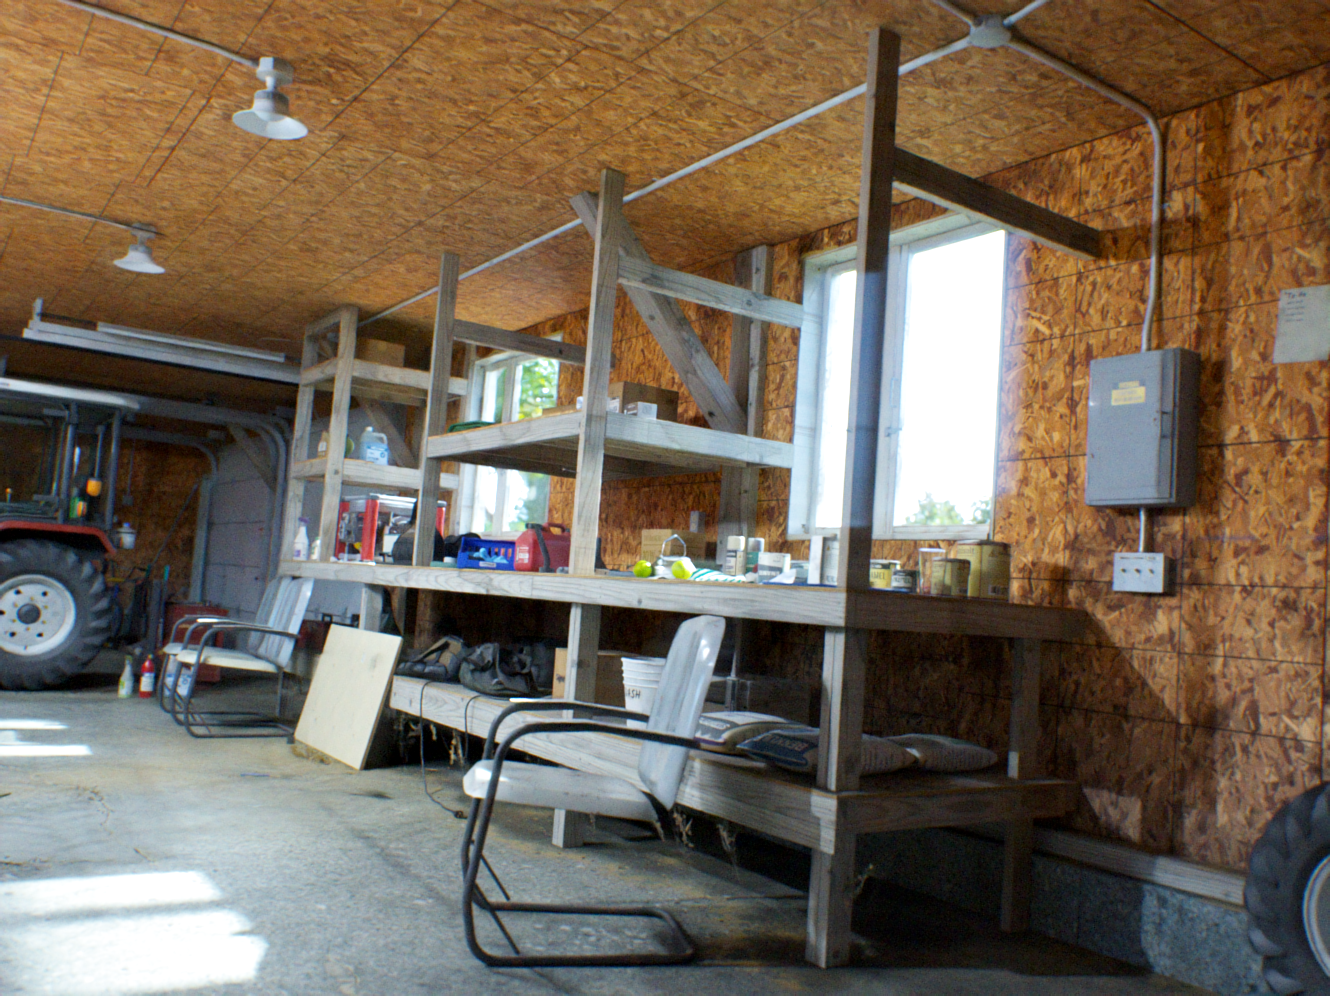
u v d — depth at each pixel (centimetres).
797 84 347.0
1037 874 343.9
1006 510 383.4
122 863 342.7
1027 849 344.6
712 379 486.1
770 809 310.9
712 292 454.1
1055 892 338.1
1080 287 368.5
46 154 455.8
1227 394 323.2
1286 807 246.0
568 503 634.0
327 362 688.6
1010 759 345.6
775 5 302.0
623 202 456.8
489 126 396.2
